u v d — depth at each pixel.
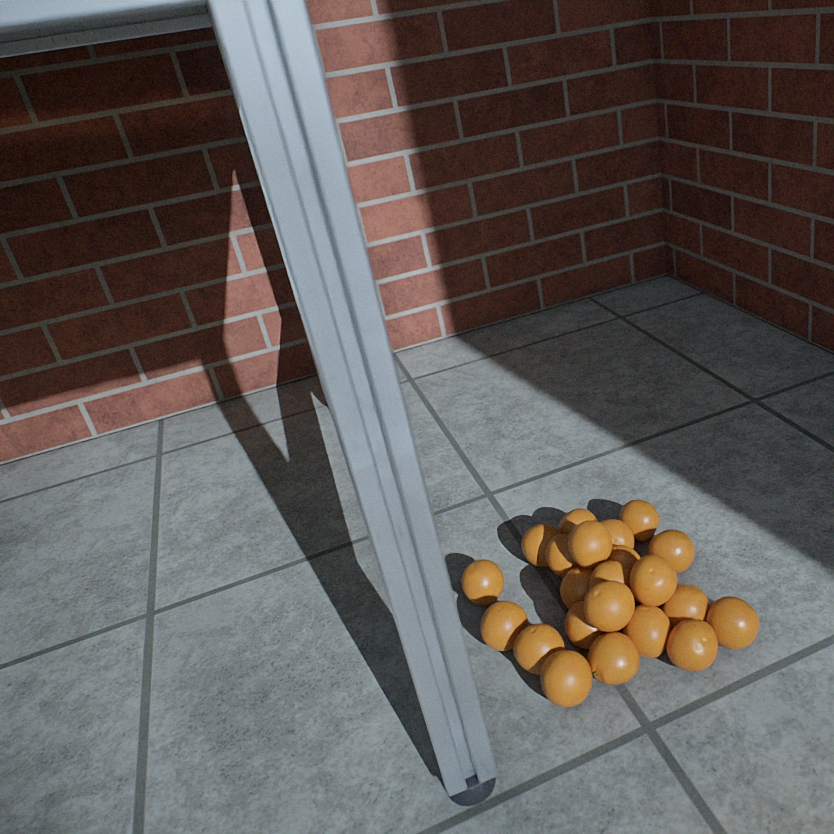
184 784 0.735
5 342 1.312
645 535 0.935
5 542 1.155
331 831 0.672
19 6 0.352
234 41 0.388
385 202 1.471
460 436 1.253
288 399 1.466
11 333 1.310
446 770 0.645
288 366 1.519
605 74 1.544
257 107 0.403
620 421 1.226
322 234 0.449
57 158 1.241
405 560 0.560
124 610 0.976
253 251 1.412
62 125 1.227
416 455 0.518
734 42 1.325
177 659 0.885
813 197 1.259
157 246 1.347
